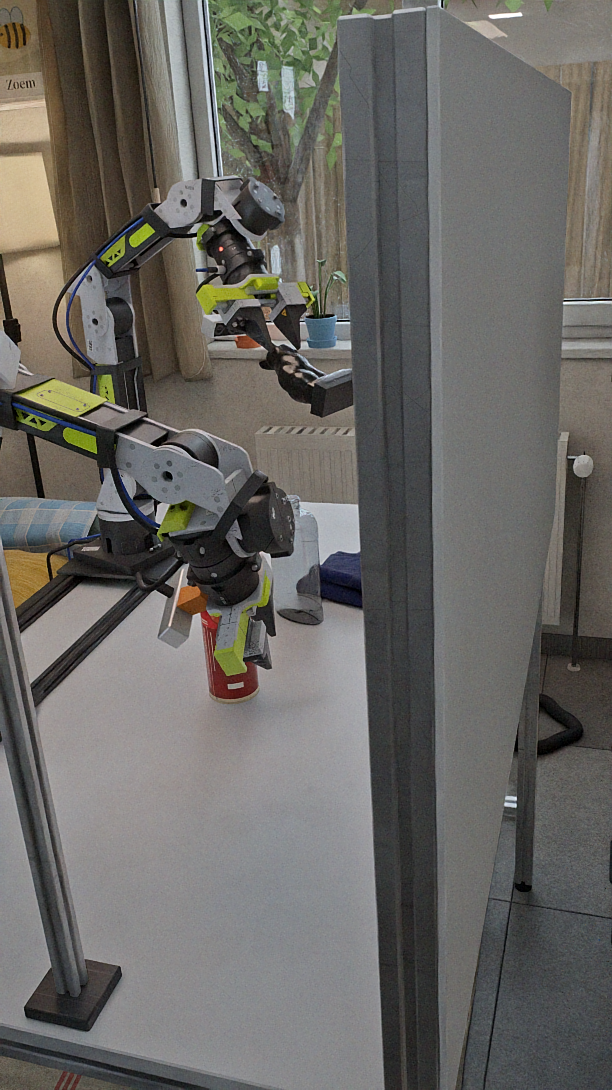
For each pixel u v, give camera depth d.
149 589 0.971
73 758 1.131
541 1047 1.700
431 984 0.630
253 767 1.092
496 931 1.954
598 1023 1.738
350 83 0.434
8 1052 0.816
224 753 1.121
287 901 0.894
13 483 3.342
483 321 0.614
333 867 0.932
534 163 0.914
